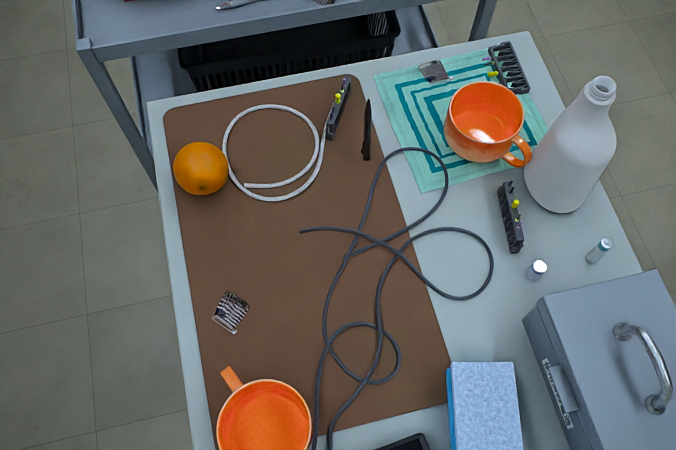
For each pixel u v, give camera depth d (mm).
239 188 818
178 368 1520
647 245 1671
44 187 1725
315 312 752
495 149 788
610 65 1925
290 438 677
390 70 909
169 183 826
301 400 641
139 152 1124
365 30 1326
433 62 906
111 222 1682
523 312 757
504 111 843
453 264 782
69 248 1649
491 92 829
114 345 1542
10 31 1955
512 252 783
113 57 897
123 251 1647
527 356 735
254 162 838
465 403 664
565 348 648
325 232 796
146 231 1672
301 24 928
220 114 870
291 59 1117
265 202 813
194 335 741
